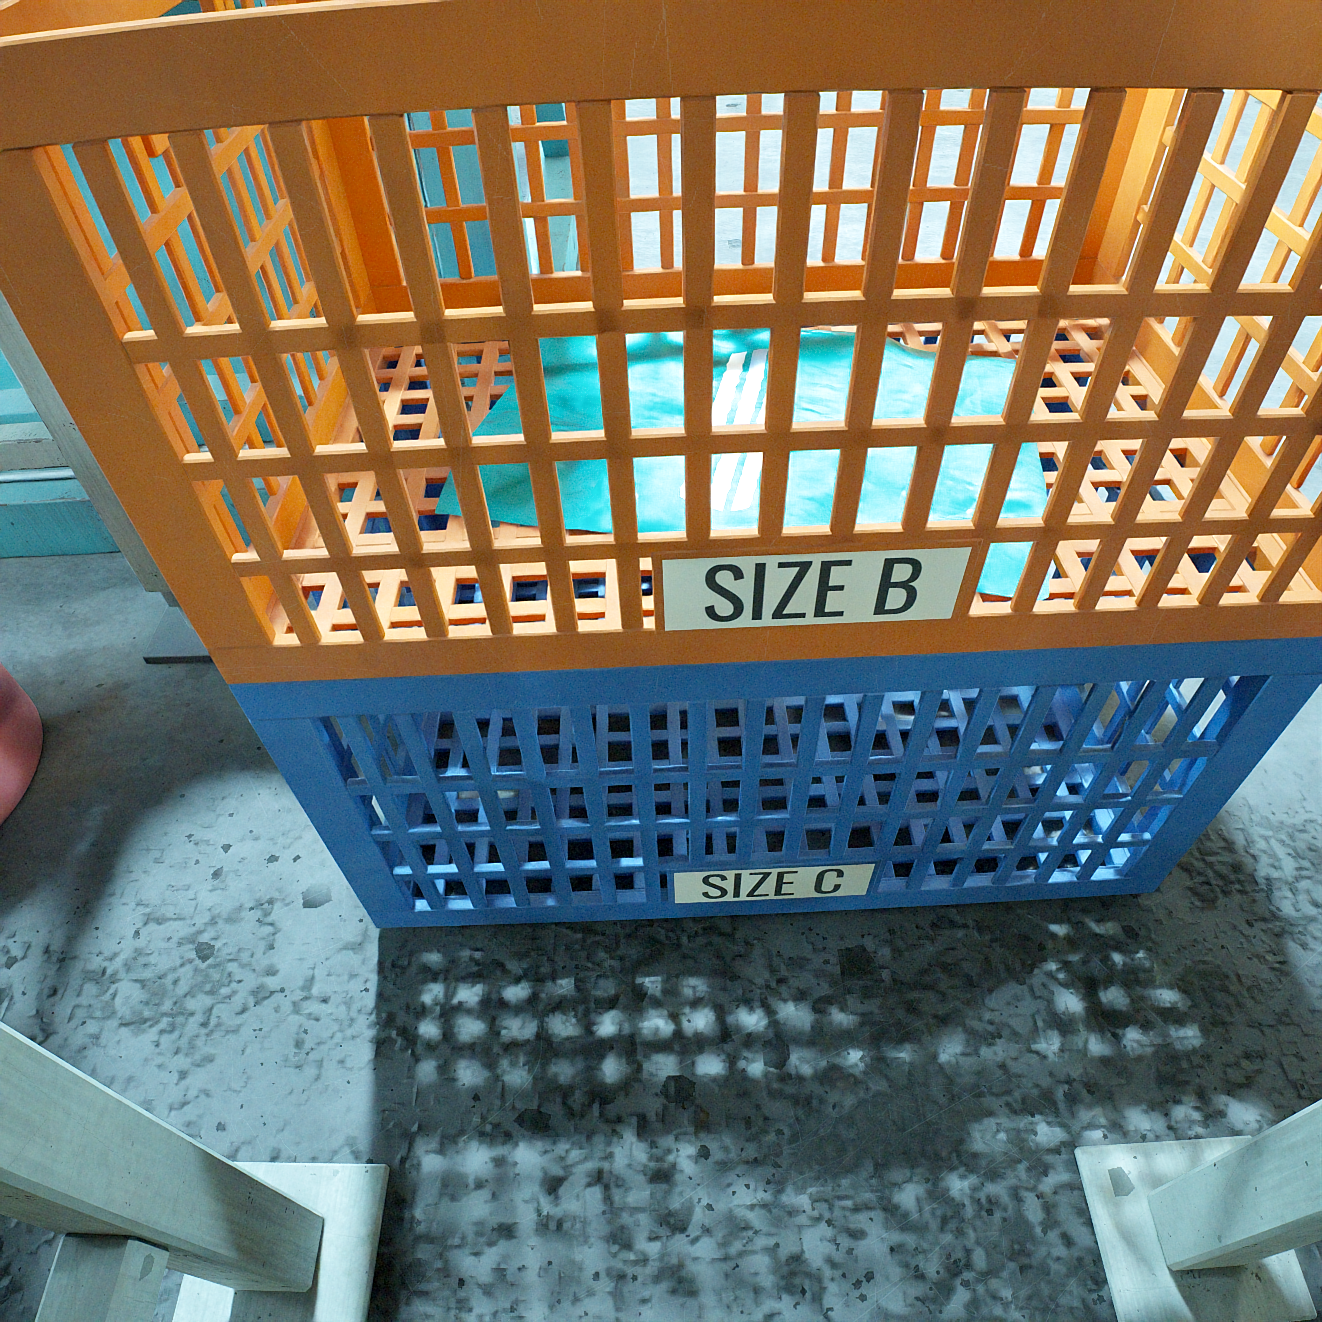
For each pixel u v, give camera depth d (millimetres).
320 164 595
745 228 676
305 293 571
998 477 371
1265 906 667
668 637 440
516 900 644
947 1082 594
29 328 308
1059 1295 508
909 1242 531
